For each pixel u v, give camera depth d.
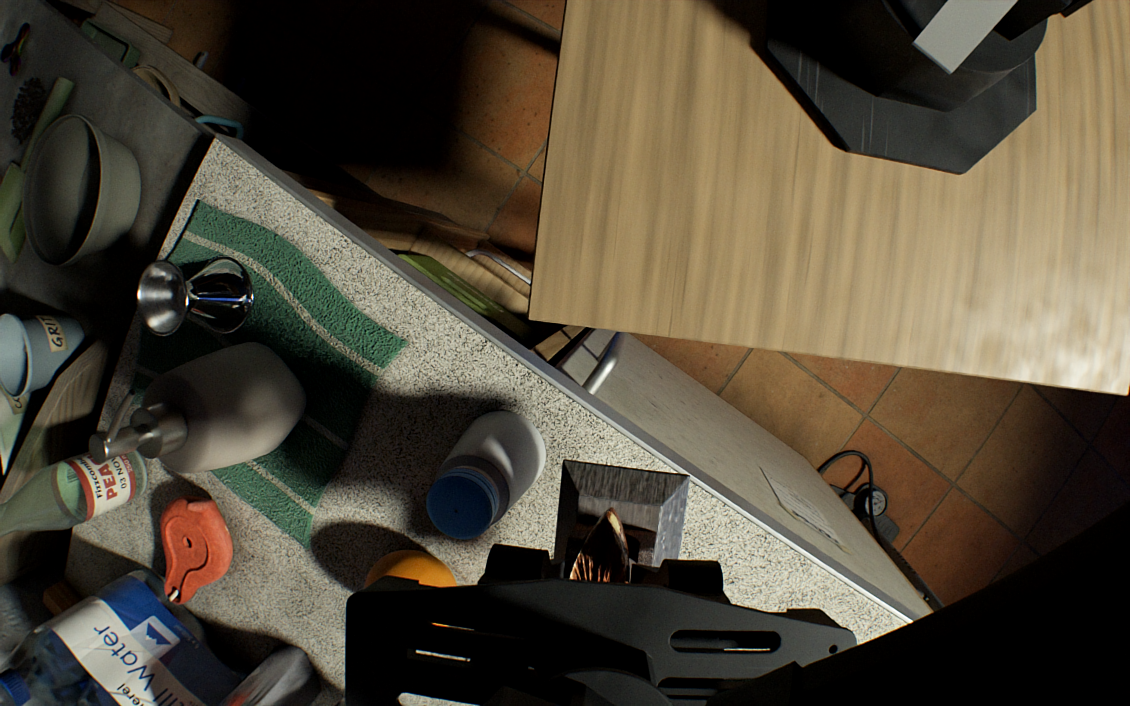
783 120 0.345
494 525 0.416
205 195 0.417
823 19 0.326
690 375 1.287
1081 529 1.204
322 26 1.298
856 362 1.241
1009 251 0.335
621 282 0.367
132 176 0.451
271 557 0.444
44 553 0.493
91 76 0.466
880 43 0.282
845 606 0.393
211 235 0.417
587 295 0.371
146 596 0.433
